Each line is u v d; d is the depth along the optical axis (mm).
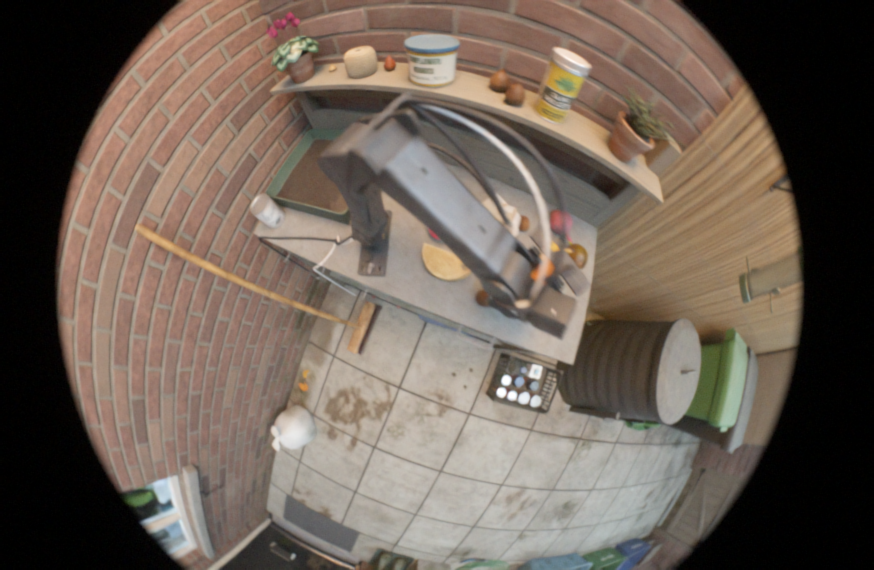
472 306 591
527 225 602
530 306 299
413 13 265
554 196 624
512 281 279
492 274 272
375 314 1389
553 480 1140
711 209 275
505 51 310
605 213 562
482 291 563
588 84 289
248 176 572
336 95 538
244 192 586
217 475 559
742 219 183
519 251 294
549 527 1002
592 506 1014
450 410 1308
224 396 688
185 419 435
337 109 641
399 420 1295
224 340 673
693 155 224
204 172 394
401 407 1315
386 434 1271
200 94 239
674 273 603
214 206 483
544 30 222
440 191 233
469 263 285
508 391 1231
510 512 1086
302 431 1076
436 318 1183
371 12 267
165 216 311
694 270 495
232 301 687
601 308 1285
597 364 981
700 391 543
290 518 1022
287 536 901
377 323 1436
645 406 616
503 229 264
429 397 1330
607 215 564
